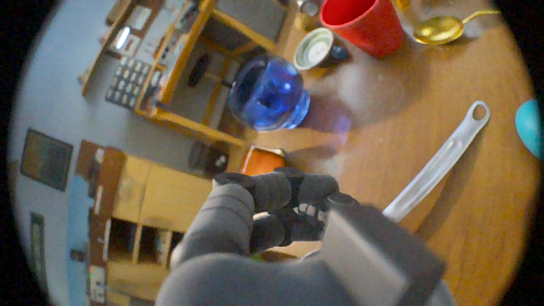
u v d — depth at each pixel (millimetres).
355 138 329
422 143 249
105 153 1401
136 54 1959
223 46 2418
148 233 2171
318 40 439
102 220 1393
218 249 71
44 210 1443
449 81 232
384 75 315
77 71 1591
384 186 276
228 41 2291
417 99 266
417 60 275
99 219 1378
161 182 1696
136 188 1576
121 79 1643
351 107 349
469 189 190
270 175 146
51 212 1499
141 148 2110
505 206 149
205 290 50
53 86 1440
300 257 340
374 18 246
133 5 1803
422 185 219
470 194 188
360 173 308
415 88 271
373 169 294
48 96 1418
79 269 1651
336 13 320
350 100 354
